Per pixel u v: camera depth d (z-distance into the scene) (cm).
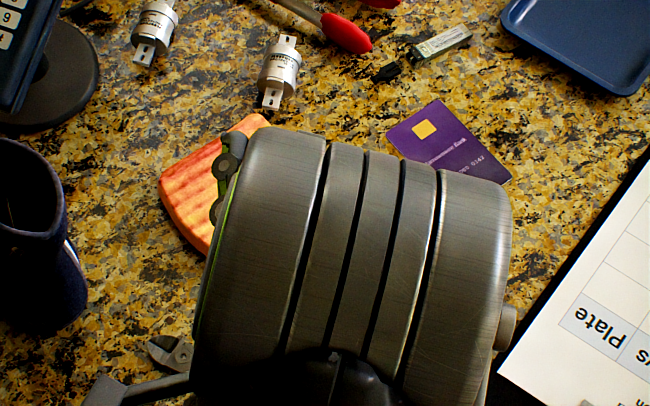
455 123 105.3
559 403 94.5
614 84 107.5
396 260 40.2
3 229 79.6
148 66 104.8
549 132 105.5
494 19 110.3
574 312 97.9
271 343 40.3
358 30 105.7
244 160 41.7
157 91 105.4
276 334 40.2
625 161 104.6
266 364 40.5
